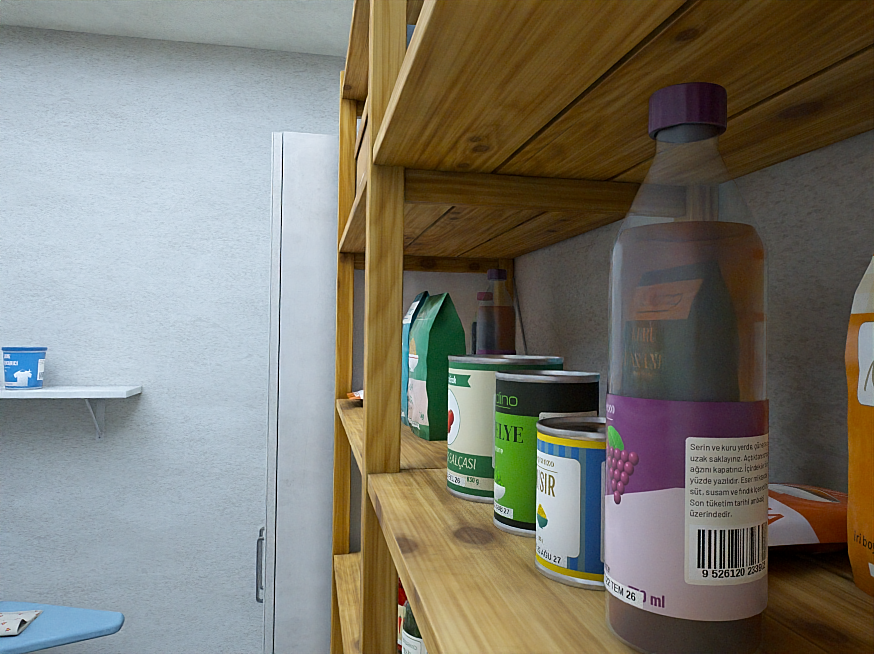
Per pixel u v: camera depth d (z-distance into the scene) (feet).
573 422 1.442
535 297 4.458
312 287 4.771
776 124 1.727
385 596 2.188
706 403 0.922
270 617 4.694
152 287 7.089
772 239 2.182
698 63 1.350
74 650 6.899
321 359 4.777
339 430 4.618
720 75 1.410
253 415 7.274
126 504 7.013
